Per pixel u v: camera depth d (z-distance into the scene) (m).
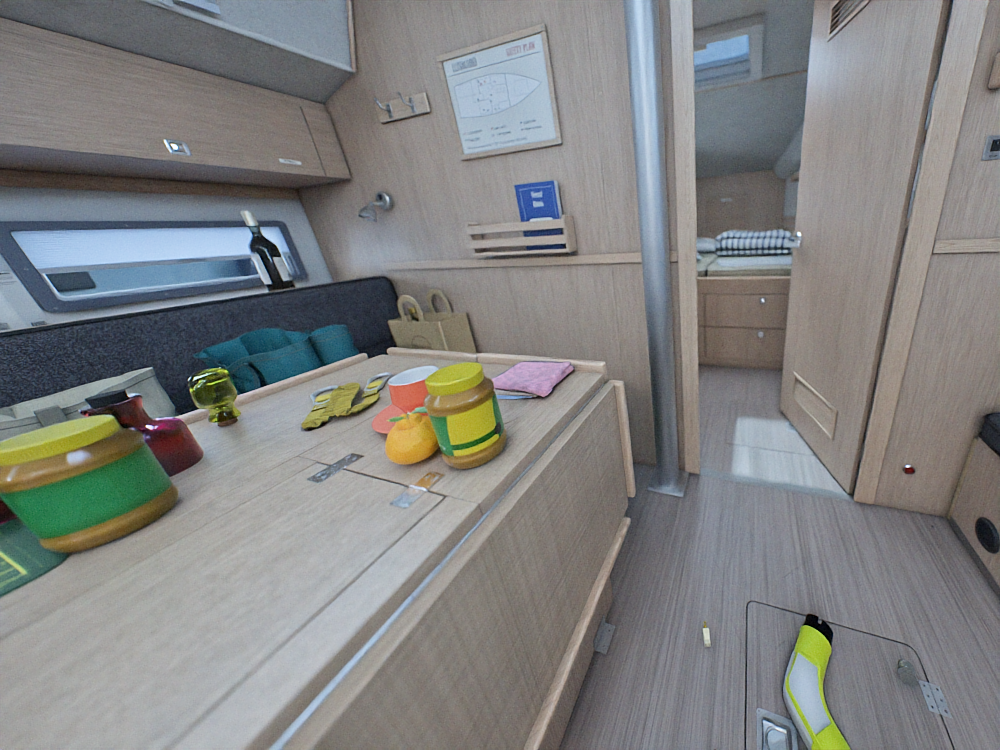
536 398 0.596
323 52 1.070
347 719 0.232
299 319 1.155
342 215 1.428
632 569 0.968
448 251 1.316
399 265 1.416
